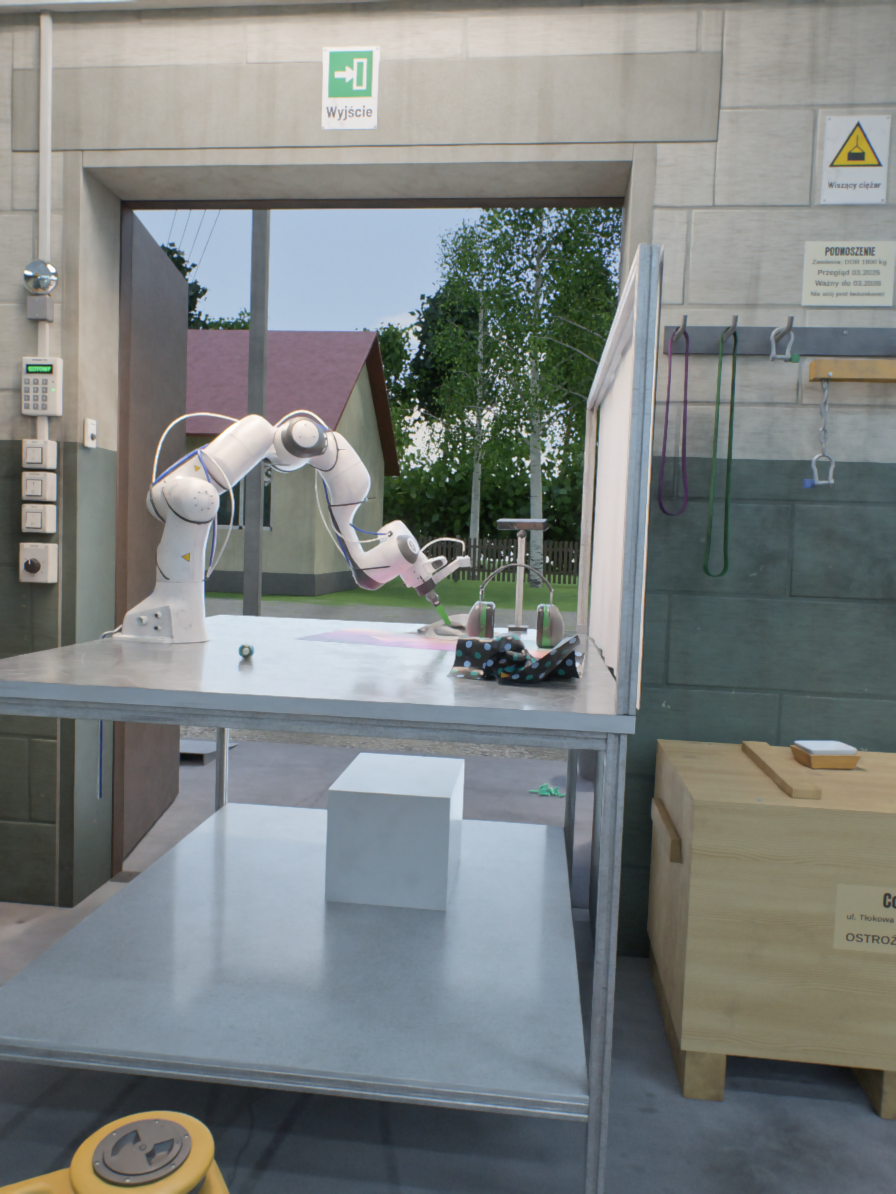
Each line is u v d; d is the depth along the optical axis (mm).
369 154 2328
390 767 2323
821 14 2184
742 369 2253
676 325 2265
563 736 1367
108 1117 1639
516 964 1824
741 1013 1738
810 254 2215
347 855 2097
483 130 2289
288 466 2241
